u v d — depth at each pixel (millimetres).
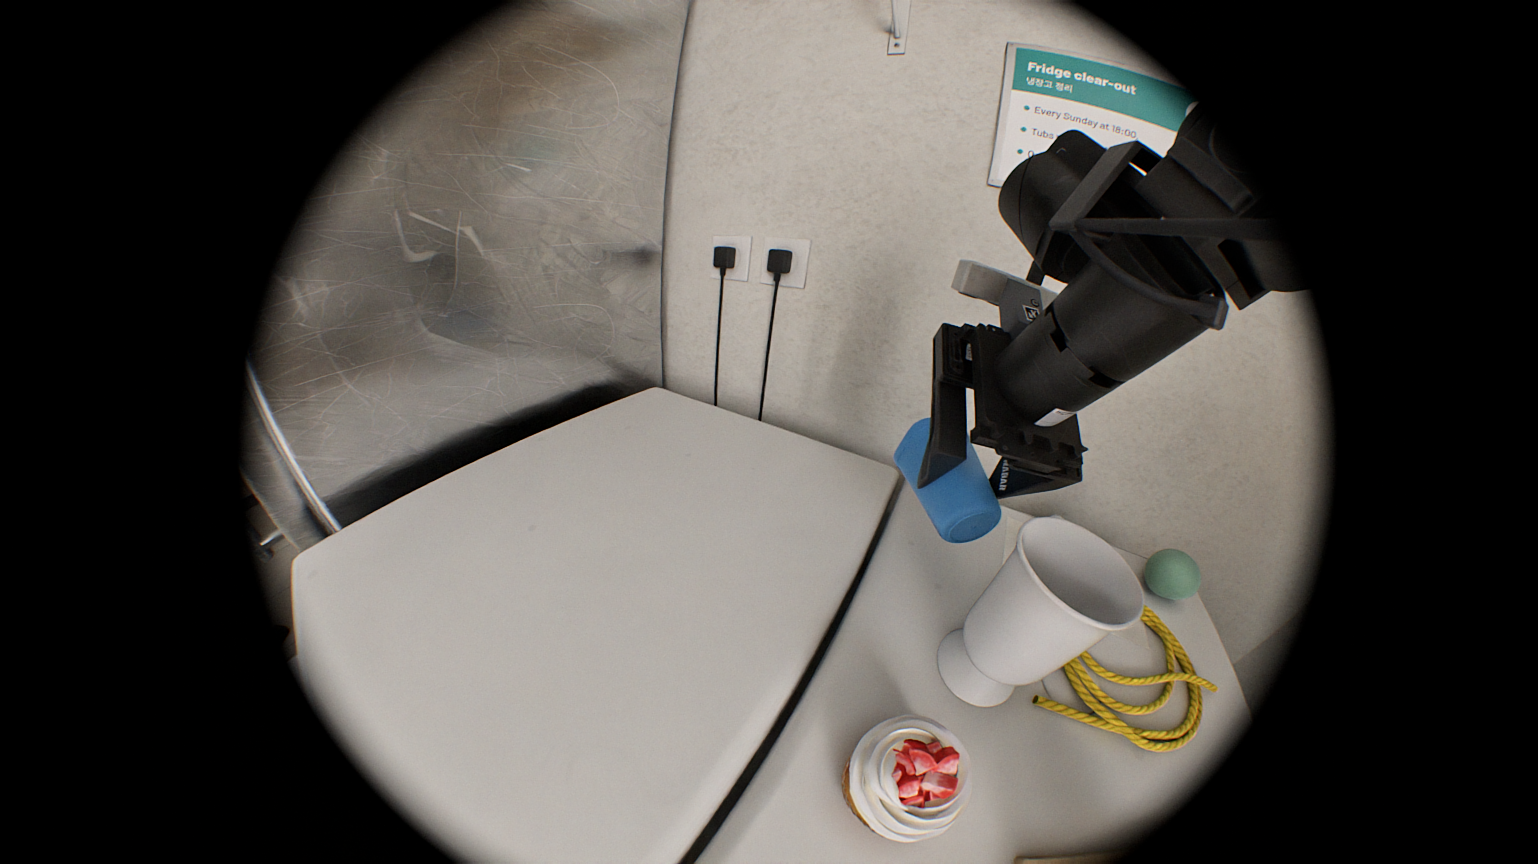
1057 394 139
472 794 82
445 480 287
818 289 502
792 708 225
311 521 175
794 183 435
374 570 170
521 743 117
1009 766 131
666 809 108
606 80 279
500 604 190
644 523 293
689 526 298
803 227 464
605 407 489
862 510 347
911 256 416
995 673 151
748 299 566
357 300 180
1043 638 125
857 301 482
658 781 121
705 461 394
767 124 401
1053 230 106
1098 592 144
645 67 306
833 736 155
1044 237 119
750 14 298
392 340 229
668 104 378
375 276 187
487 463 327
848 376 545
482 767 97
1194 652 174
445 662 139
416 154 162
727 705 167
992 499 216
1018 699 171
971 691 173
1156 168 54
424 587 178
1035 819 98
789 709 224
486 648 159
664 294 647
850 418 576
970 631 173
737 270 540
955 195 349
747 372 636
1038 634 127
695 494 339
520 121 232
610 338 516
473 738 108
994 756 138
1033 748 138
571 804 98
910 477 275
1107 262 82
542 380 431
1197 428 298
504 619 181
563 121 274
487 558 221
